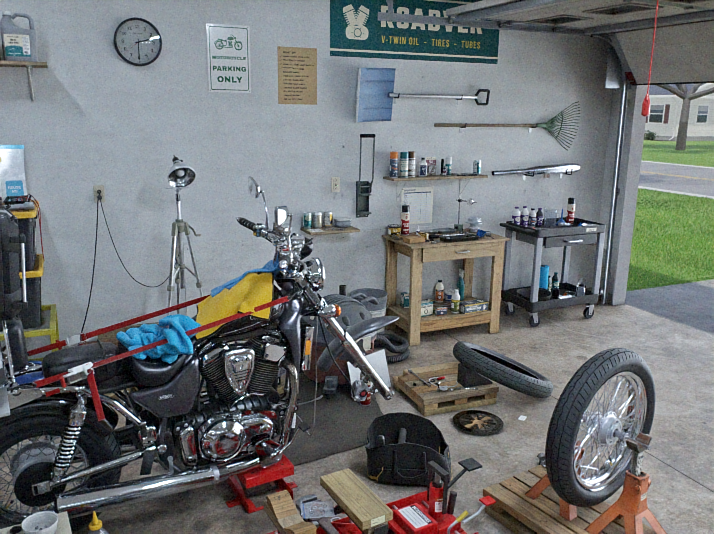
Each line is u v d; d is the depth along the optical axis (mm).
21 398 2397
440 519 2756
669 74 5221
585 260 6238
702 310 6011
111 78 4181
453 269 5609
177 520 2865
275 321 2953
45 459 2573
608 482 2705
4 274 2214
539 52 5490
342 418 3821
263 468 2961
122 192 4365
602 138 5986
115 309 4518
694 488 3156
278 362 2979
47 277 4289
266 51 4550
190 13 4290
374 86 4877
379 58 4909
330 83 4794
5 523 2553
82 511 2486
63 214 4244
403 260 5381
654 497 3079
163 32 4248
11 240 2193
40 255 4132
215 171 4590
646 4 4089
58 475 2490
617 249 6020
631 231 6018
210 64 4412
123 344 2667
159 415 2675
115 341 4277
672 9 4242
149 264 4545
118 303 4517
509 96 5465
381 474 3132
